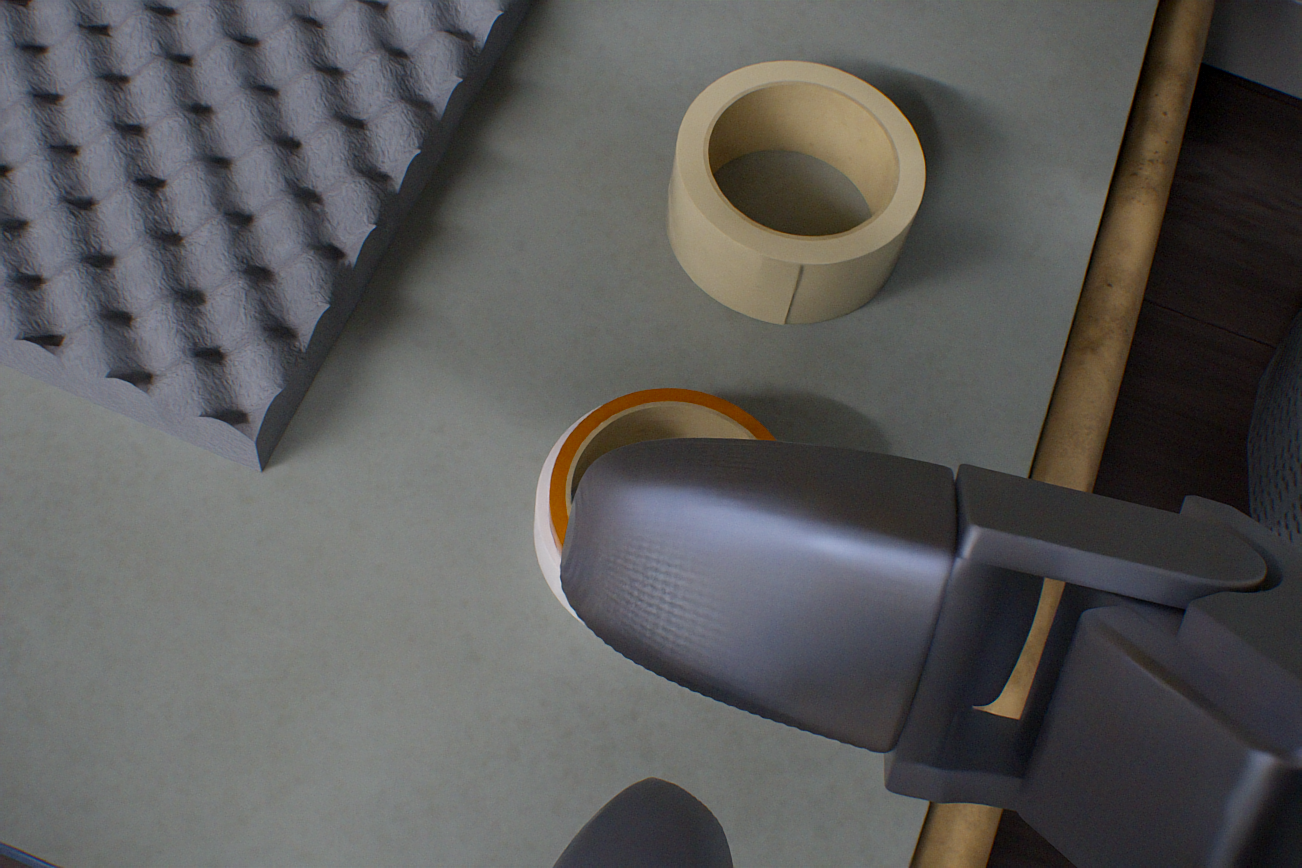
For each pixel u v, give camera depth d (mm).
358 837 669
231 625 702
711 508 154
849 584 152
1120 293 830
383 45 807
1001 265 810
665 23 857
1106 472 995
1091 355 813
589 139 822
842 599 152
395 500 733
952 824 709
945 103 849
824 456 161
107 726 679
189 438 733
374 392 754
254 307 733
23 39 794
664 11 860
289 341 728
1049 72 864
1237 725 134
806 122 809
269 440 727
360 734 687
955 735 164
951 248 812
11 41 788
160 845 660
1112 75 867
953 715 157
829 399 771
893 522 153
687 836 155
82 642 694
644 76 841
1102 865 145
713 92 780
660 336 778
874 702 155
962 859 702
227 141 778
